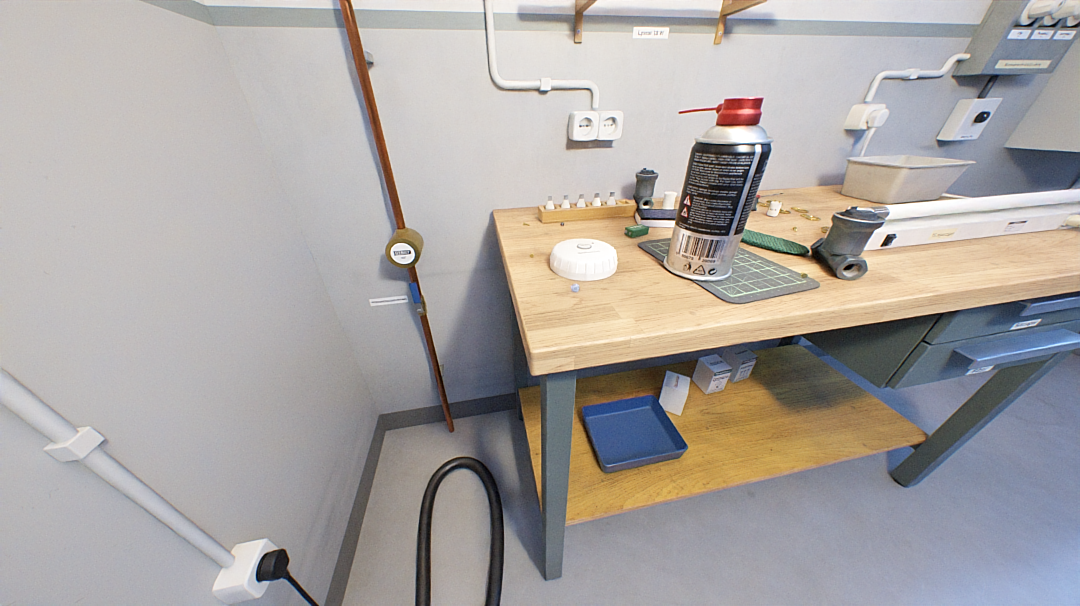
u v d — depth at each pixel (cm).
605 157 84.6
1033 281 46.2
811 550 86.6
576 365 37.0
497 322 105.7
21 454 29.4
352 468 92.2
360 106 69.0
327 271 86.1
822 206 81.2
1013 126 104.8
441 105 71.7
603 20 69.3
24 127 32.0
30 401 29.1
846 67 84.5
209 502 47.2
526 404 107.6
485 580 82.5
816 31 78.6
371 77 66.8
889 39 82.9
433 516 95.8
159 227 44.4
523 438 118.0
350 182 76.1
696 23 72.9
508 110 74.7
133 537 37.3
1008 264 50.5
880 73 86.3
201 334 49.0
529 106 75.1
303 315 76.5
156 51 46.9
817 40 79.7
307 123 68.7
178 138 48.9
